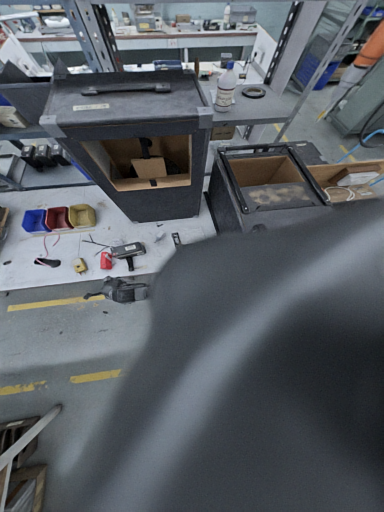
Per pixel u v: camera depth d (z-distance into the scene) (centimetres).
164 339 6.0
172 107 36.6
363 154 234.1
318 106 285.7
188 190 64.7
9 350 129.8
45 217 85.3
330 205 59.3
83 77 41.9
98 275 78.5
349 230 5.2
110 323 138.8
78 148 40.4
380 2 220.6
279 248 6.0
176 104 37.2
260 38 156.1
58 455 106.2
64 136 37.0
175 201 71.9
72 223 84.9
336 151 236.0
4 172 102.7
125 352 130.3
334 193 104.6
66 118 34.4
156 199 68.4
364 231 5.0
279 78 86.6
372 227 5.1
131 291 46.7
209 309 5.1
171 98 38.2
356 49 270.0
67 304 144.7
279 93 93.9
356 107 227.5
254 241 7.5
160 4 219.6
